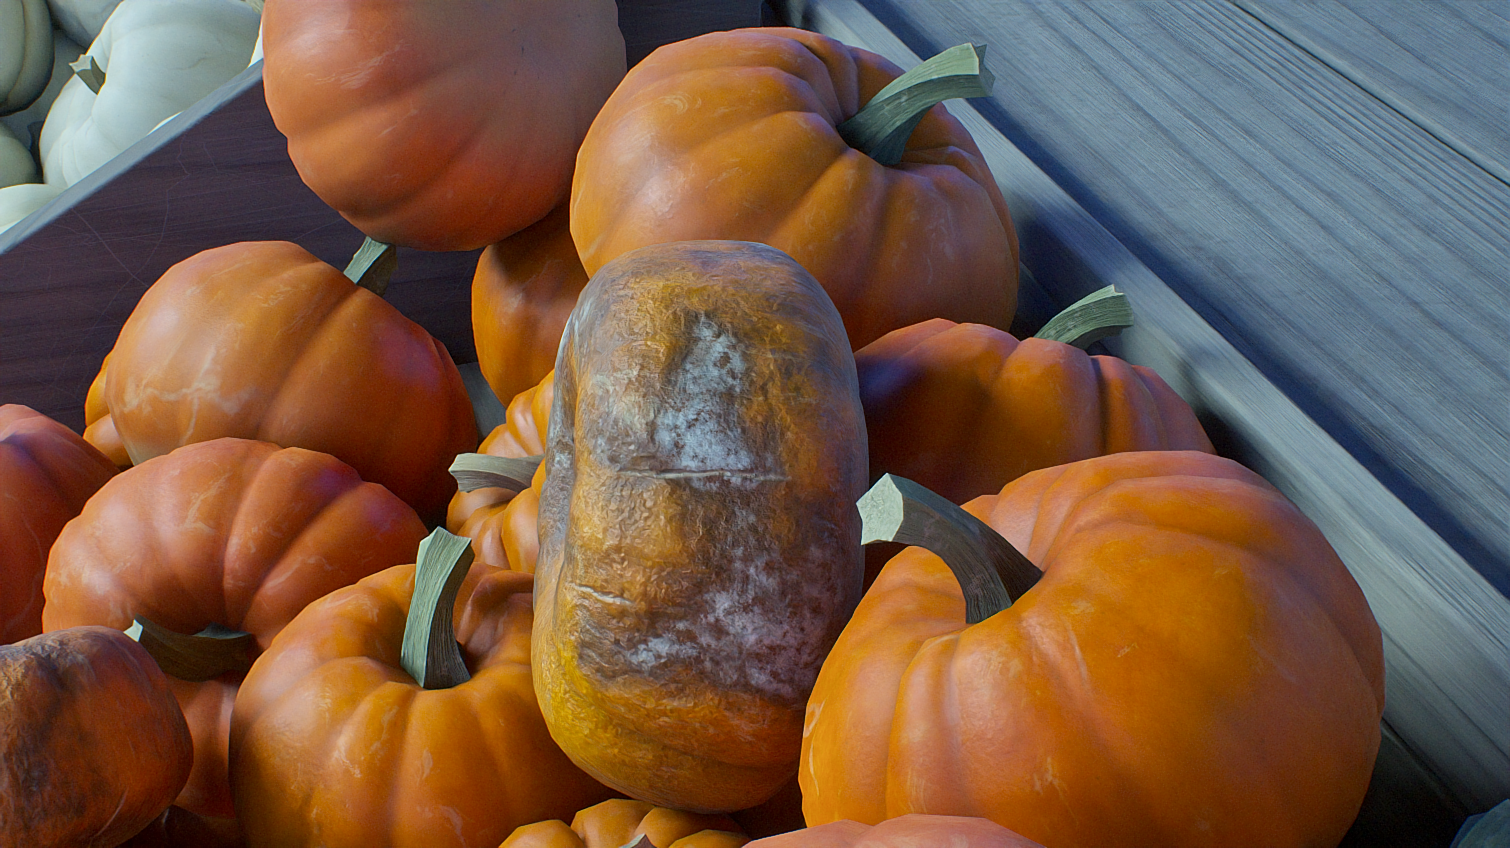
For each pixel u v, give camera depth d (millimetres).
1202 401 666
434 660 633
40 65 1242
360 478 747
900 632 493
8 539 761
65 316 916
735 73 696
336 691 620
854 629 507
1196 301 756
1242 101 901
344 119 792
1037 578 495
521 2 816
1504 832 489
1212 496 486
